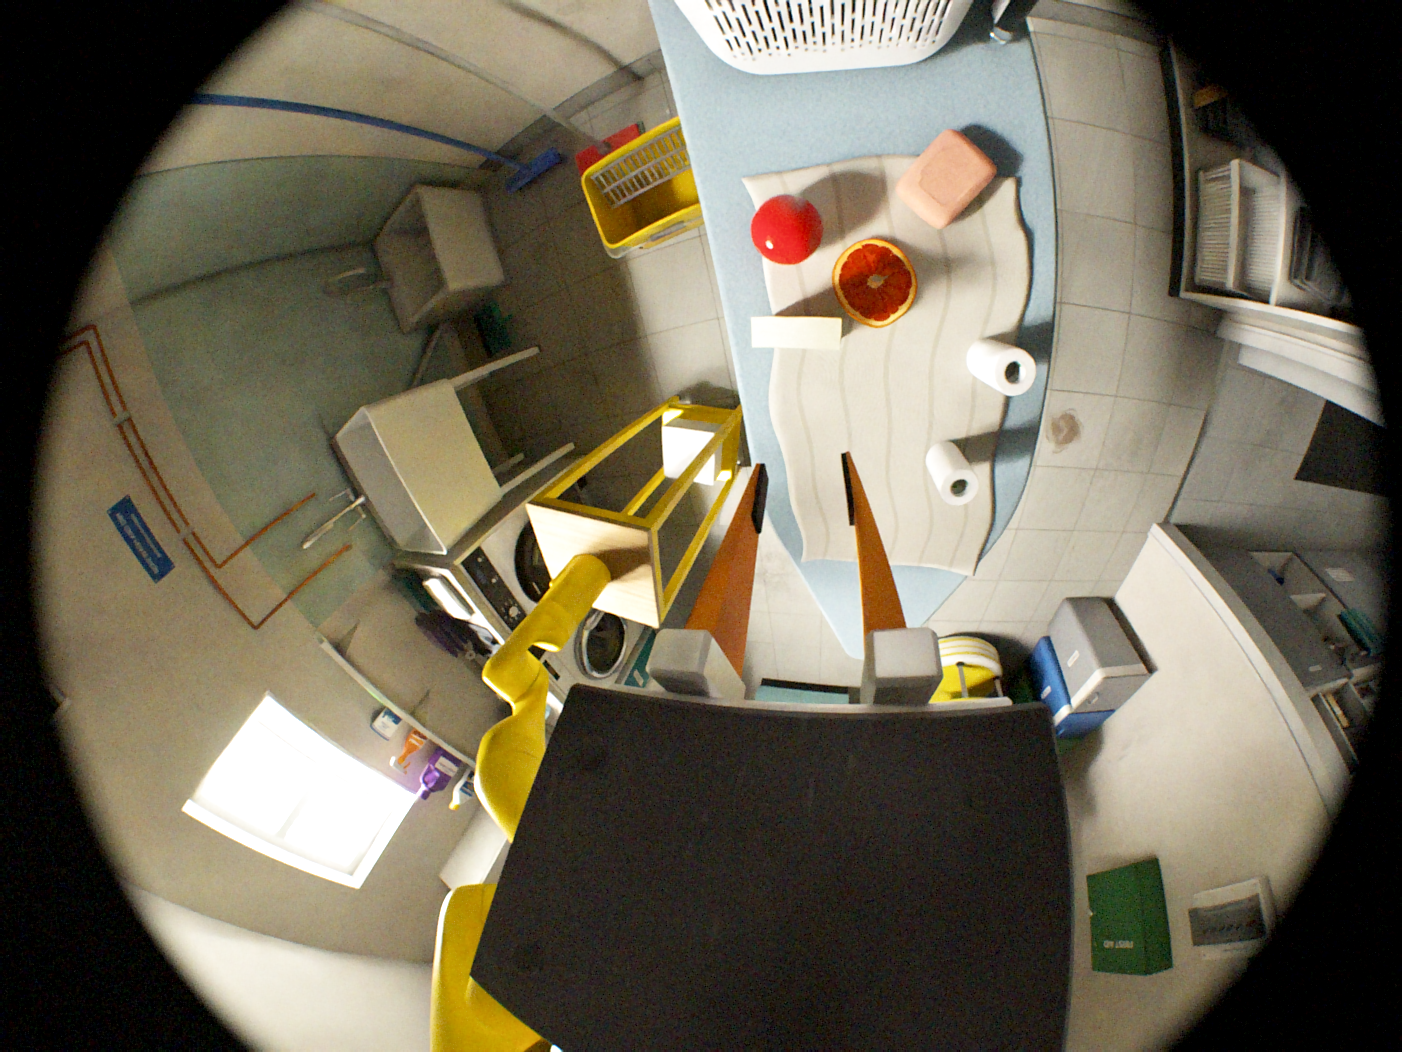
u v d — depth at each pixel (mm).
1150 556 868
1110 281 516
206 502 459
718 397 1273
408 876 942
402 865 939
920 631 56
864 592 77
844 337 318
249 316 472
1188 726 514
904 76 128
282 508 734
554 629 574
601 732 61
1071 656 1101
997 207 179
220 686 460
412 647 1273
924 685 50
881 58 116
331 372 845
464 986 83
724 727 55
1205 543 725
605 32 341
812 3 72
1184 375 513
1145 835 518
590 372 1354
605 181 696
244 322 462
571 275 1096
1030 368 210
